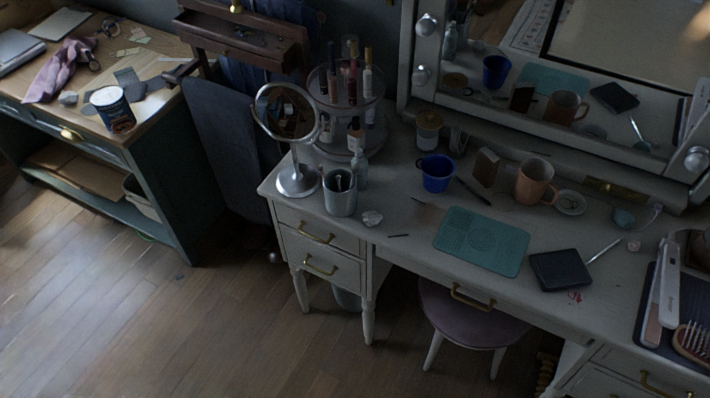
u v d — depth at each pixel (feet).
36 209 7.250
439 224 3.850
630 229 3.776
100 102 4.420
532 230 3.793
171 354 5.811
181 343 5.894
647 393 3.558
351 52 3.915
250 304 6.197
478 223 3.835
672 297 3.135
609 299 3.412
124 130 4.654
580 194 3.924
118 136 4.665
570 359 3.960
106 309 6.201
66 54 5.334
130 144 4.704
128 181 6.359
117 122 4.561
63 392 5.560
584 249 3.673
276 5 4.290
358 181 3.979
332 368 5.662
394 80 4.704
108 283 6.436
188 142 5.569
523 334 4.481
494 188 4.066
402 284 6.323
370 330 5.449
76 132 5.188
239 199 5.570
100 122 4.789
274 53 4.073
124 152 4.871
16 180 7.626
